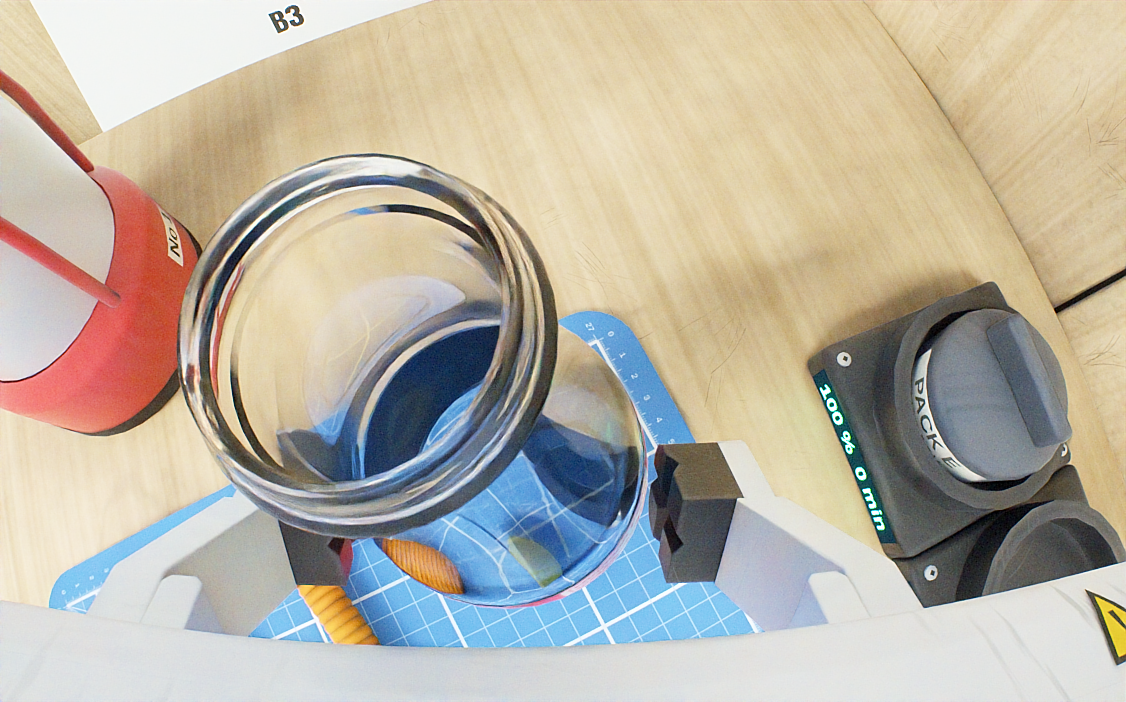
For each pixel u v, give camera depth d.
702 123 0.289
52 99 0.714
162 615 0.059
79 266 0.180
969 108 0.280
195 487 0.239
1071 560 0.211
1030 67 0.230
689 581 0.096
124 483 0.238
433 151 0.283
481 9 0.309
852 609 0.068
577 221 0.273
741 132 0.288
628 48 0.301
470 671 0.051
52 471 0.238
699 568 0.095
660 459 0.102
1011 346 0.187
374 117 0.288
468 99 0.291
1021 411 0.191
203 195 0.277
